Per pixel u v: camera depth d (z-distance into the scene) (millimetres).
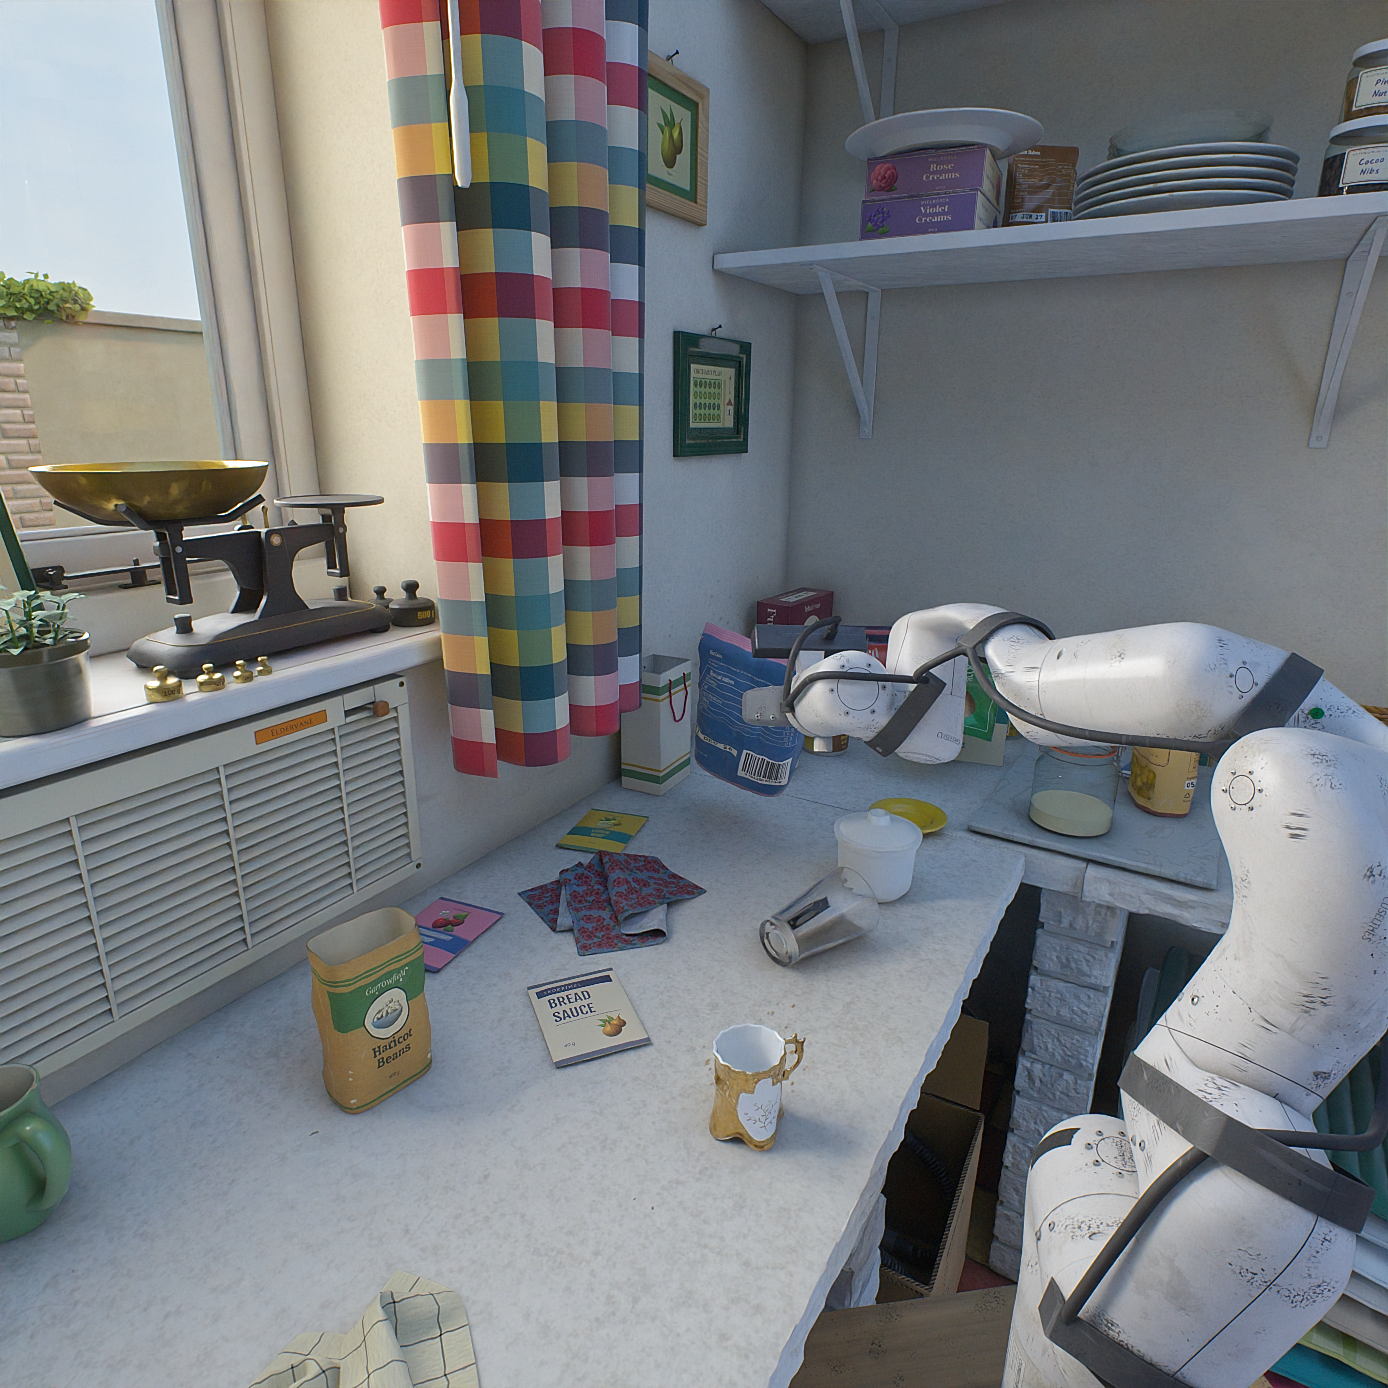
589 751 1352
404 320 993
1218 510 1449
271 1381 520
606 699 1109
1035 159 1362
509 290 872
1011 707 623
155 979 788
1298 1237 420
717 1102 715
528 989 895
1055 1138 592
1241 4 1278
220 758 804
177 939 801
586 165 929
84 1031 741
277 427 1073
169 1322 568
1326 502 1373
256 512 1082
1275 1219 422
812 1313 601
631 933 992
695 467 1490
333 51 948
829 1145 712
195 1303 581
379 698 953
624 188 1014
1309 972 456
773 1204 658
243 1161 691
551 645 989
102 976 747
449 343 861
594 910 1027
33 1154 617
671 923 1022
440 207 827
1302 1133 431
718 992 901
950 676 793
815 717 813
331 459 1114
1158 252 1255
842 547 1802
